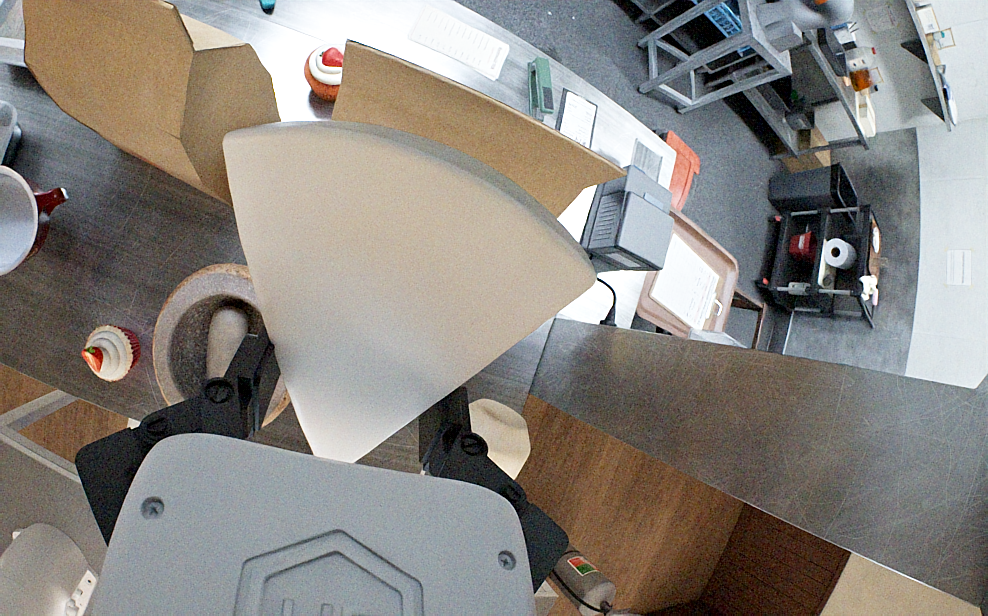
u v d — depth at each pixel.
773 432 0.263
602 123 0.860
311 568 0.065
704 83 2.196
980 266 1.366
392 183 0.096
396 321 0.117
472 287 0.112
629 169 0.763
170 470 0.064
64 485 0.377
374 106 0.227
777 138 2.633
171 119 0.200
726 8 1.511
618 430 0.418
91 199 0.314
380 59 0.178
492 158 0.269
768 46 1.278
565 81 0.805
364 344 0.121
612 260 0.856
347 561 0.070
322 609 0.059
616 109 0.873
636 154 0.812
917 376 1.673
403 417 0.137
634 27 1.901
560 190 0.295
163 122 0.200
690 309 1.144
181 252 0.379
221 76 0.223
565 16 1.704
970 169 1.426
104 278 0.336
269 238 0.102
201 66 0.186
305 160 0.092
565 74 0.803
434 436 0.135
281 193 0.096
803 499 0.222
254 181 0.093
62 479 0.375
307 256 0.106
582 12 1.743
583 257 0.113
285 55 0.394
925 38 1.069
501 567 0.085
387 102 0.225
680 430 0.346
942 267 1.619
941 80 1.328
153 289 0.368
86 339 0.331
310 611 0.059
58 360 0.313
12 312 0.273
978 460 0.122
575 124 0.817
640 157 0.818
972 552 0.106
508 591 0.080
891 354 1.871
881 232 2.027
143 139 0.223
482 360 0.125
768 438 0.265
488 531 0.091
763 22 1.228
